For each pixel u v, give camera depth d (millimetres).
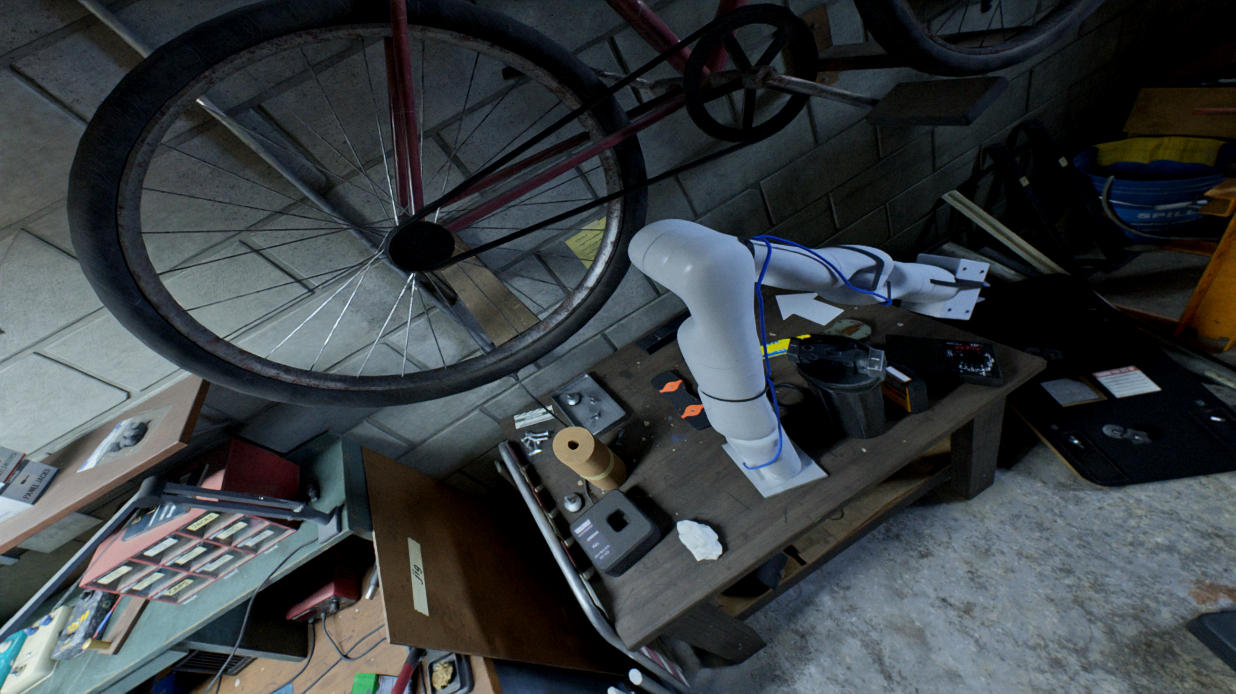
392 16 380
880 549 1153
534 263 988
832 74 1012
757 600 1035
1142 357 1103
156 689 977
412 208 429
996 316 1230
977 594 1022
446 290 940
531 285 1013
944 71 642
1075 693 867
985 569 1048
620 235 574
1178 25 1451
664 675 890
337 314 878
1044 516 1076
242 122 680
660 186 1013
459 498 1170
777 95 1011
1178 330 1230
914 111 464
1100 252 1521
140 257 418
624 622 721
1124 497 1046
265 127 693
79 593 932
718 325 468
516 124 831
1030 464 1162
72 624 829
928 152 1295
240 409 898
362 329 912
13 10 547
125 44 595
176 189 690
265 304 819
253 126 687
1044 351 1130
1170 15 1409
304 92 691
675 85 570
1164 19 1408
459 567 927
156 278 435
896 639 1019
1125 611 919
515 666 861
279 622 937
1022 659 925
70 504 628
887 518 1102
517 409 1181
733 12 442
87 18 575
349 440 1007
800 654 1064
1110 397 1102
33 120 597
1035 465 1157
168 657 770
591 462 827
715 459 866
